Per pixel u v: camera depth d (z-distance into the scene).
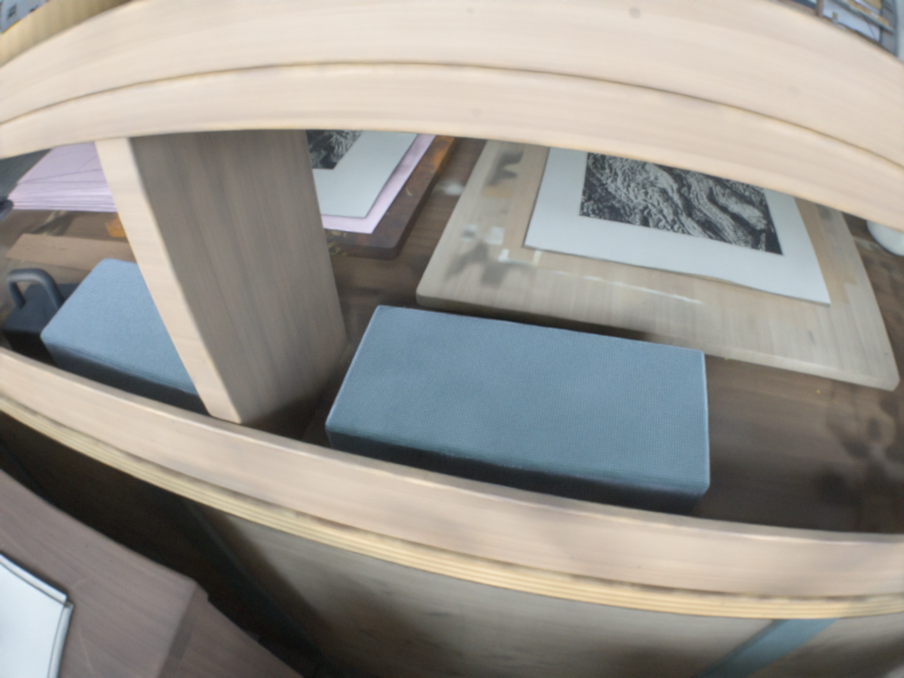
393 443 0.310
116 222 0.559
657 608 0.320
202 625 0.341
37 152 3.112
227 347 0.278
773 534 0.244
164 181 0.205
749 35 0.097
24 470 0.698
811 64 0.096
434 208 0.557
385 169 0.571
